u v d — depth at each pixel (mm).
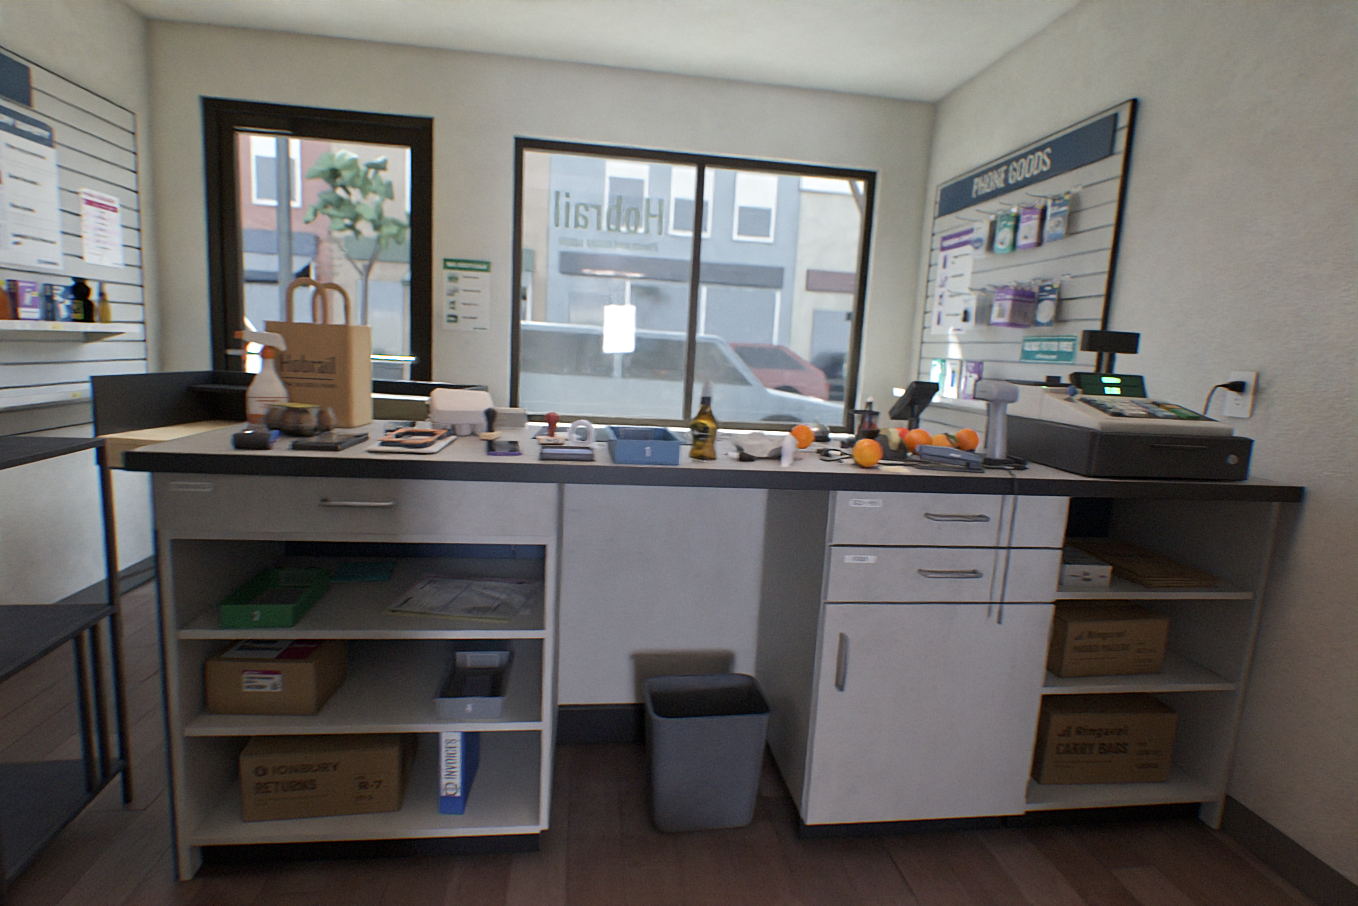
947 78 3055
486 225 3162
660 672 1989
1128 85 2123
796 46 2823
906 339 3512
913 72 3012
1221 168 1796
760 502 1951
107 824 1538
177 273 3021
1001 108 2794
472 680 1589
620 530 1909
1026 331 2559
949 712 1553
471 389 2622
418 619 1447
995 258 2772
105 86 2633
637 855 1543
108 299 2674
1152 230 2015
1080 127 2289
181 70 2905
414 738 1665
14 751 1774
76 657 1428
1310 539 1543
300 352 1609
